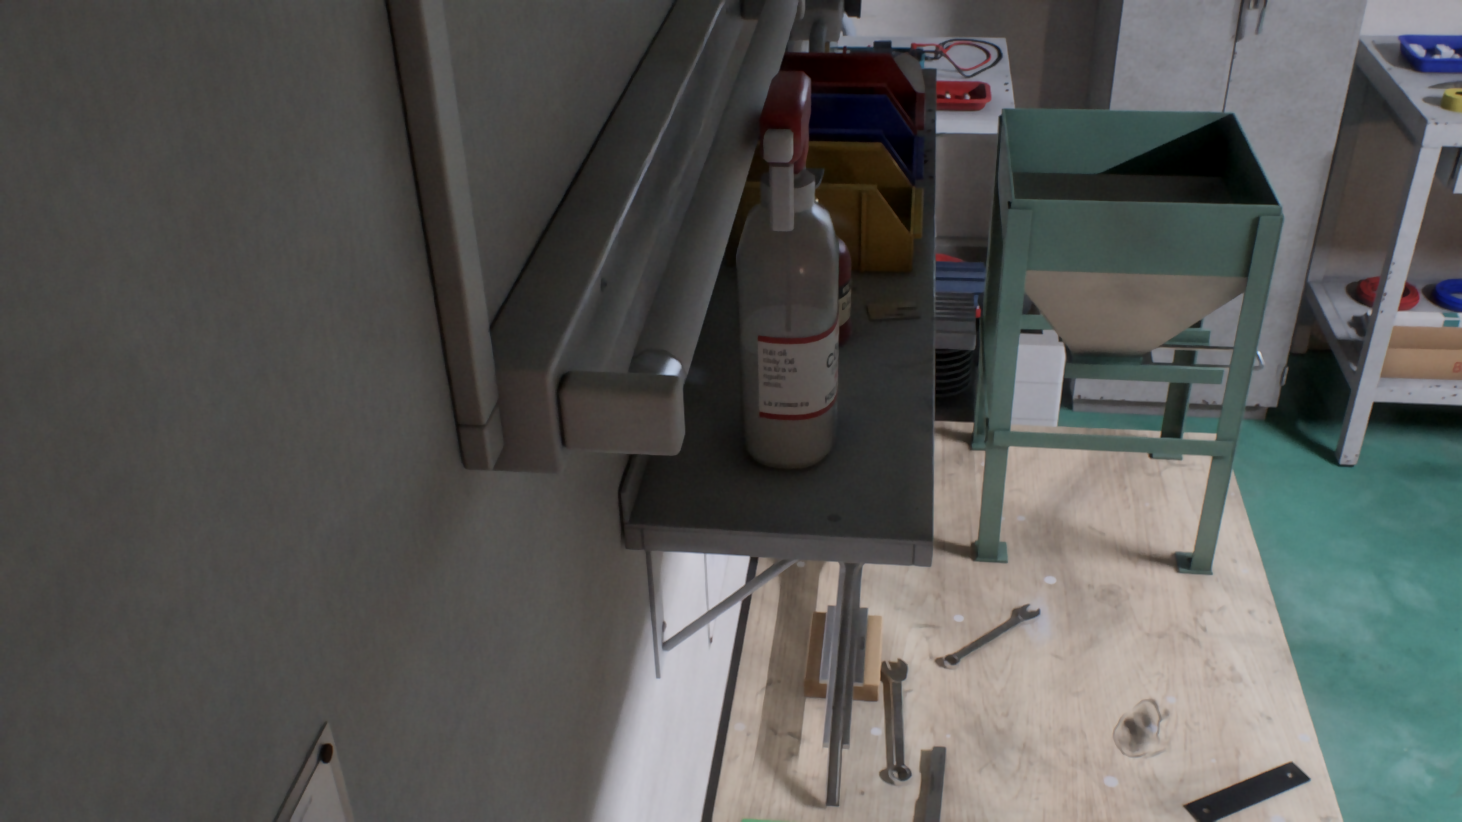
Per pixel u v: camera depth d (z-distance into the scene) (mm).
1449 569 2812
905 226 1221
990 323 1758
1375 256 3418
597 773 836
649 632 994
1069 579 1597
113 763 310
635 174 709
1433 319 3139
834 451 930
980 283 2538
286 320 387
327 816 428
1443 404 3336
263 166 369
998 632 1515
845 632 1471
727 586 1453
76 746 296
